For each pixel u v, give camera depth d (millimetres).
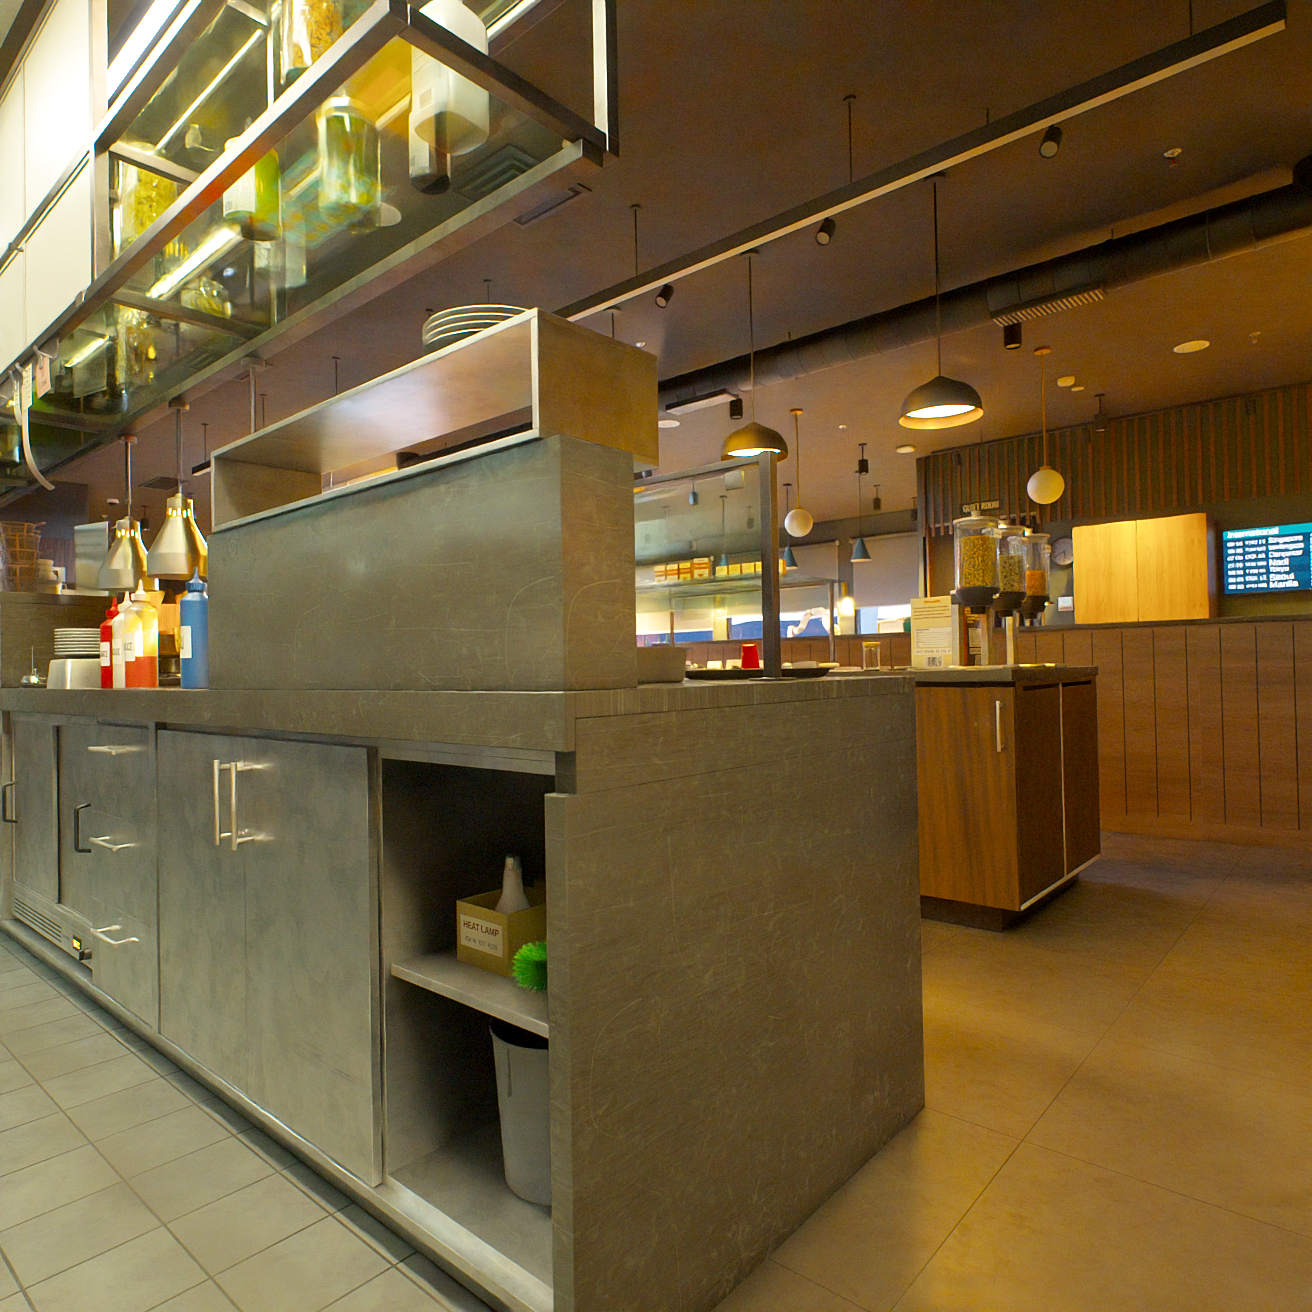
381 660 1369
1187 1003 2330
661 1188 1172
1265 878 3625
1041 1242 1384
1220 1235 1392
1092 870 3820
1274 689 4189
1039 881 3031
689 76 2952
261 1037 1666
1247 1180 1537
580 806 1074
